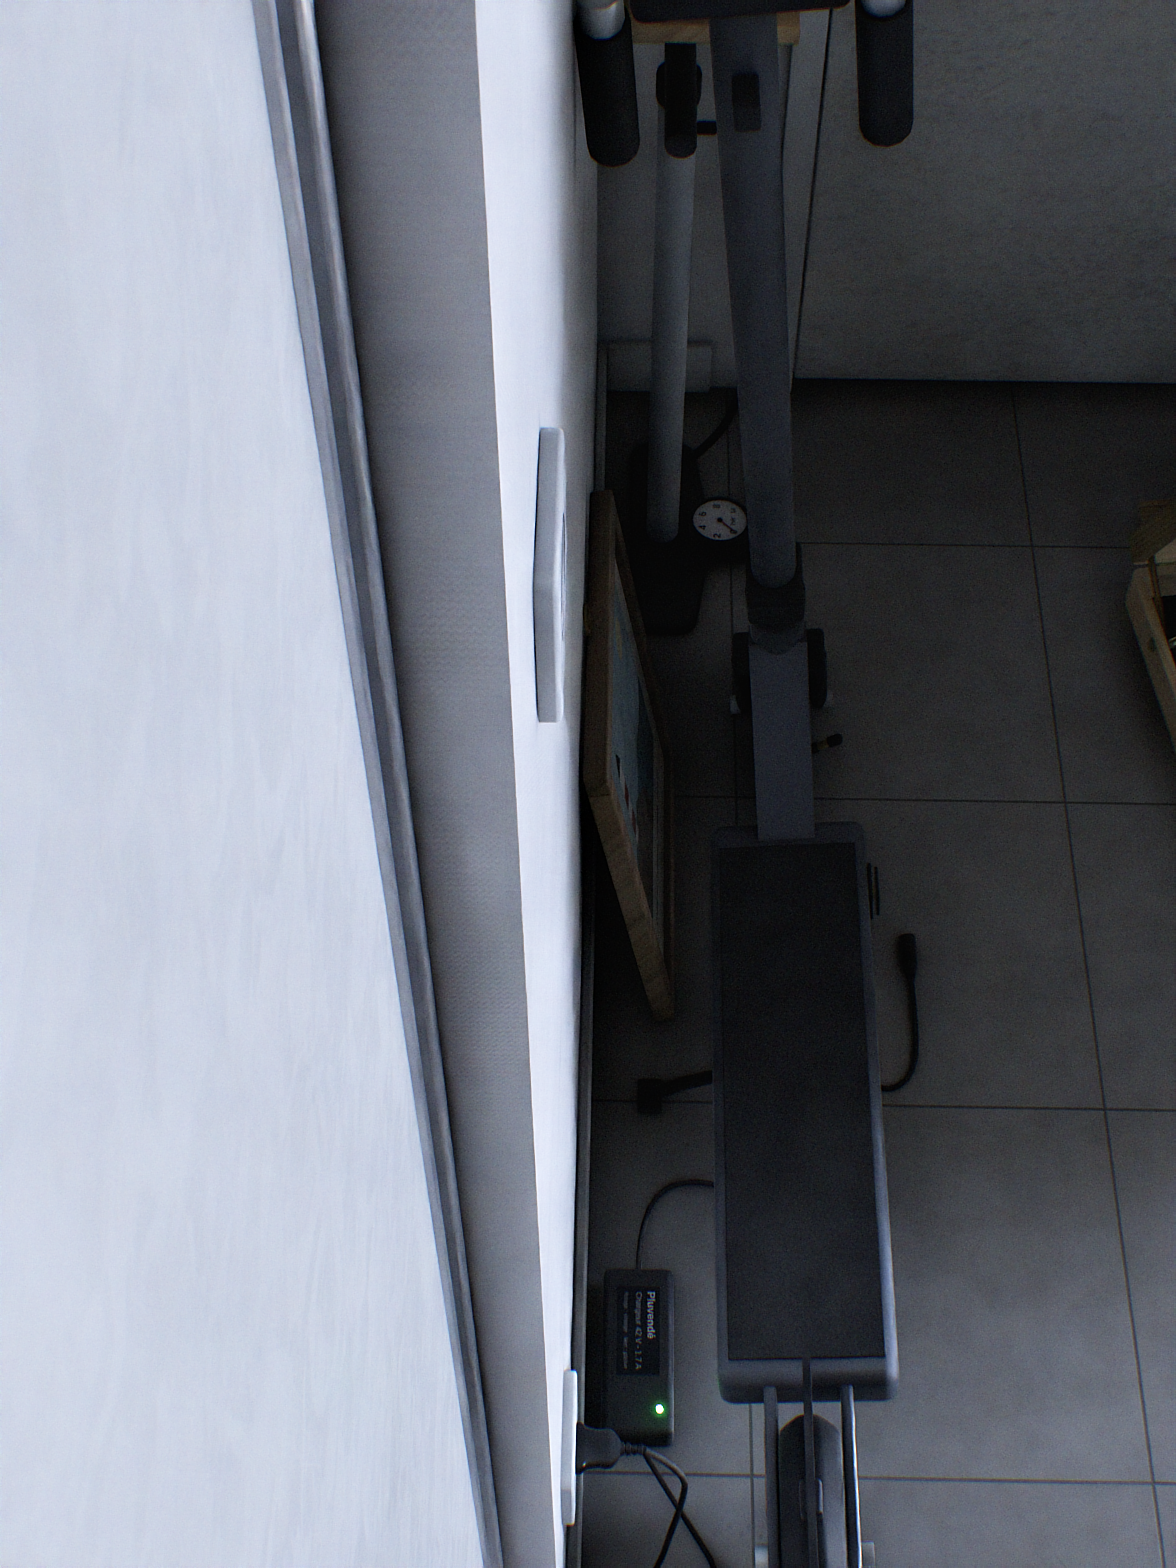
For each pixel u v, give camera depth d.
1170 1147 1.897
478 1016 0.763
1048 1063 1.944
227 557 0.384
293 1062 0.472
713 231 2.252
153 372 0.322
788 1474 1.545
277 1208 0.453
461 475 0.539
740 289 1.376
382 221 0.475
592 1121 1.910
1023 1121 1.911
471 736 0.628
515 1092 0.810
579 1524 1.641
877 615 2.243
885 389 2.431
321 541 0.504
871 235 2.254
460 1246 0.901
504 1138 0.841
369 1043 0.618
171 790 0.339
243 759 0.404
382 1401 0.668
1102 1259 1.837
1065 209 2.222
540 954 0.881
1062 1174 1.882
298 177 0.438
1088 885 2.053
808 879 1.902
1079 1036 1.960
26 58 0.251
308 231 0.472
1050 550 2.294
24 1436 0.259
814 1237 1.711
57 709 0.270
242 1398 0.413
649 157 2.176
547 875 0.954
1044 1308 1.812
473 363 0.509
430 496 0.546
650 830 1.959
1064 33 2.052
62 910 0.274
